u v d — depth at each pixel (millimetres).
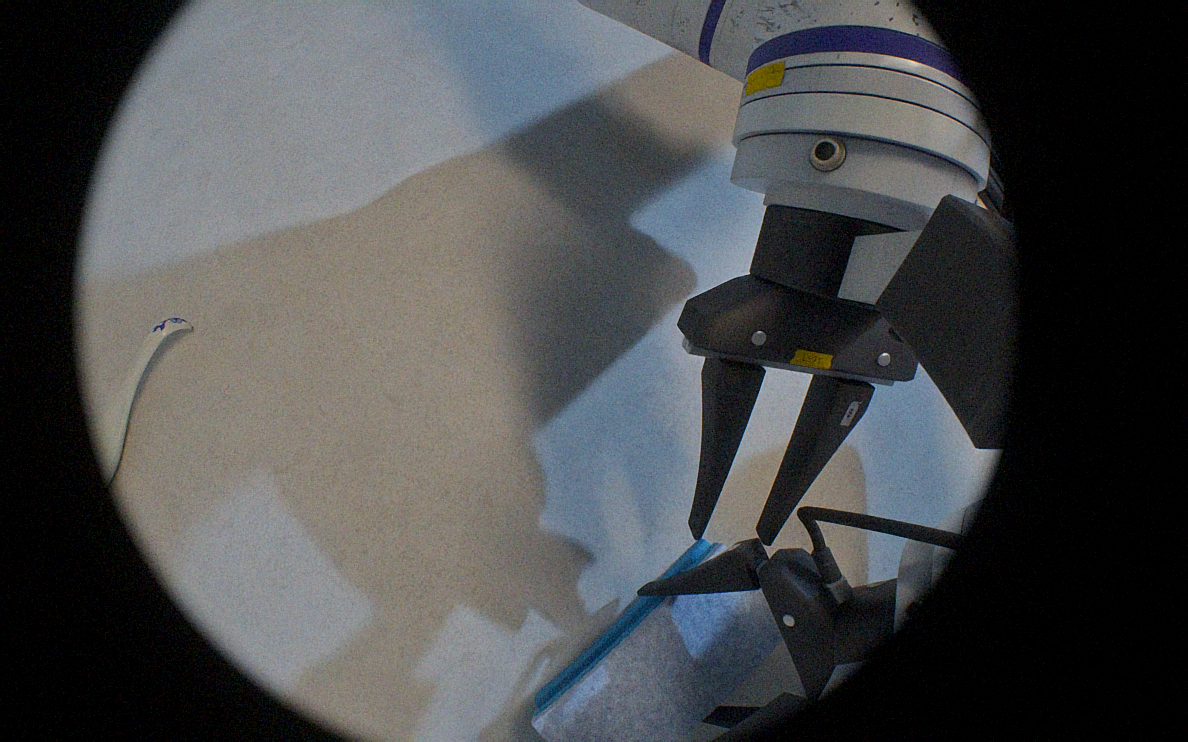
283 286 375
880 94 108
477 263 384
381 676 253
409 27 535
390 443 319
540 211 408
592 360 346
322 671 252
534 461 314
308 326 359
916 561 128
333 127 458
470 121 457
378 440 320
